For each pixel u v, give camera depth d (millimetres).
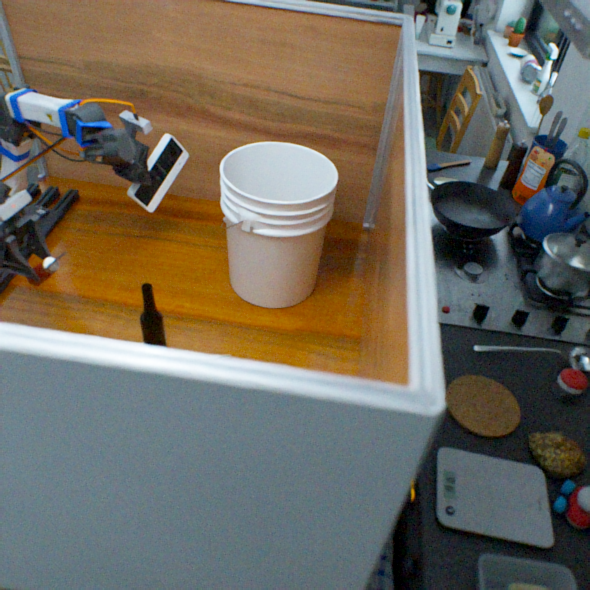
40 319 1426
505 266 1628
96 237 1698
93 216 1776
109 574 865
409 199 767
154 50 1587
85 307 1473
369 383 513
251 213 1318
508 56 3157
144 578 858
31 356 508
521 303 1509
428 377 527
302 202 1289
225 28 1523
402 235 934
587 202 1860
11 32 1602
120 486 660
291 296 1522
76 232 1706
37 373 524
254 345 1432
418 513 1058
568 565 989
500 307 1488
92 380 522
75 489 679
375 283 1298
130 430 573
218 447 576
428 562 969
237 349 1416
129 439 585
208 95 1659
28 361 513
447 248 1667
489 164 2078
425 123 4524
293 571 770
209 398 519
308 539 696
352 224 1891
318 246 1463
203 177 1854
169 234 1746
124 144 1249
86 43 1596
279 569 771
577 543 1021
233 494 640
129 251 1664
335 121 1666
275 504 645
